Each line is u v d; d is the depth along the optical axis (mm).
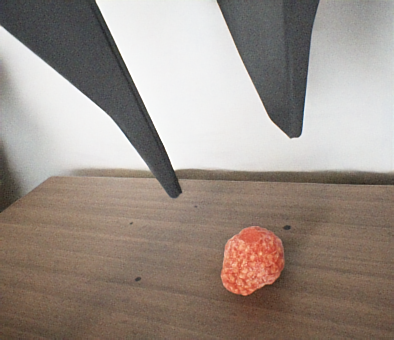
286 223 177
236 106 224
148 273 170
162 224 199
